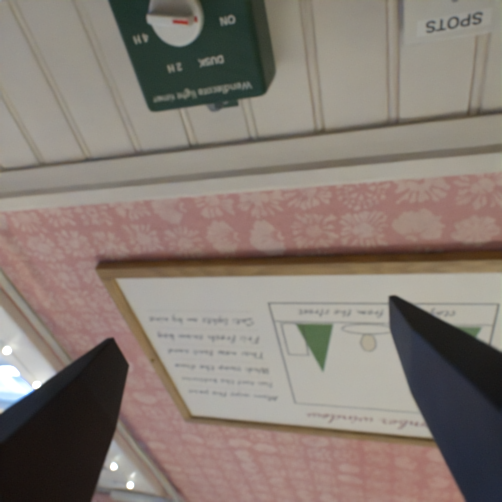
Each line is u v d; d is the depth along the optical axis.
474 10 0.291
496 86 0.330
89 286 0.619
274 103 0.377
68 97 0.417
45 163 0.481
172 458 0.992
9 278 0.608
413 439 0.677
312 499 0.973
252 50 0.292
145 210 0.498
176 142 0.425
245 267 0.501
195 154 0.421
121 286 0.586
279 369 0.637
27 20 0.375
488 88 0.332
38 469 0.066
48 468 0.068
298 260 0.485
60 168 0.471
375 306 0.506
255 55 0.295
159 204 0.487
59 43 0.383
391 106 0.357
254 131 0.400
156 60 0.311
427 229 0.432
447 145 0.358
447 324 0.068
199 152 0.419
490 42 0.312
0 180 0.502
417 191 0.406
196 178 0.430
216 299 0.561
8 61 0.406
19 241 0.586
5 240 0.591
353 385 0.623
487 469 0.054
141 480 1.087
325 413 0.692
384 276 0.472
